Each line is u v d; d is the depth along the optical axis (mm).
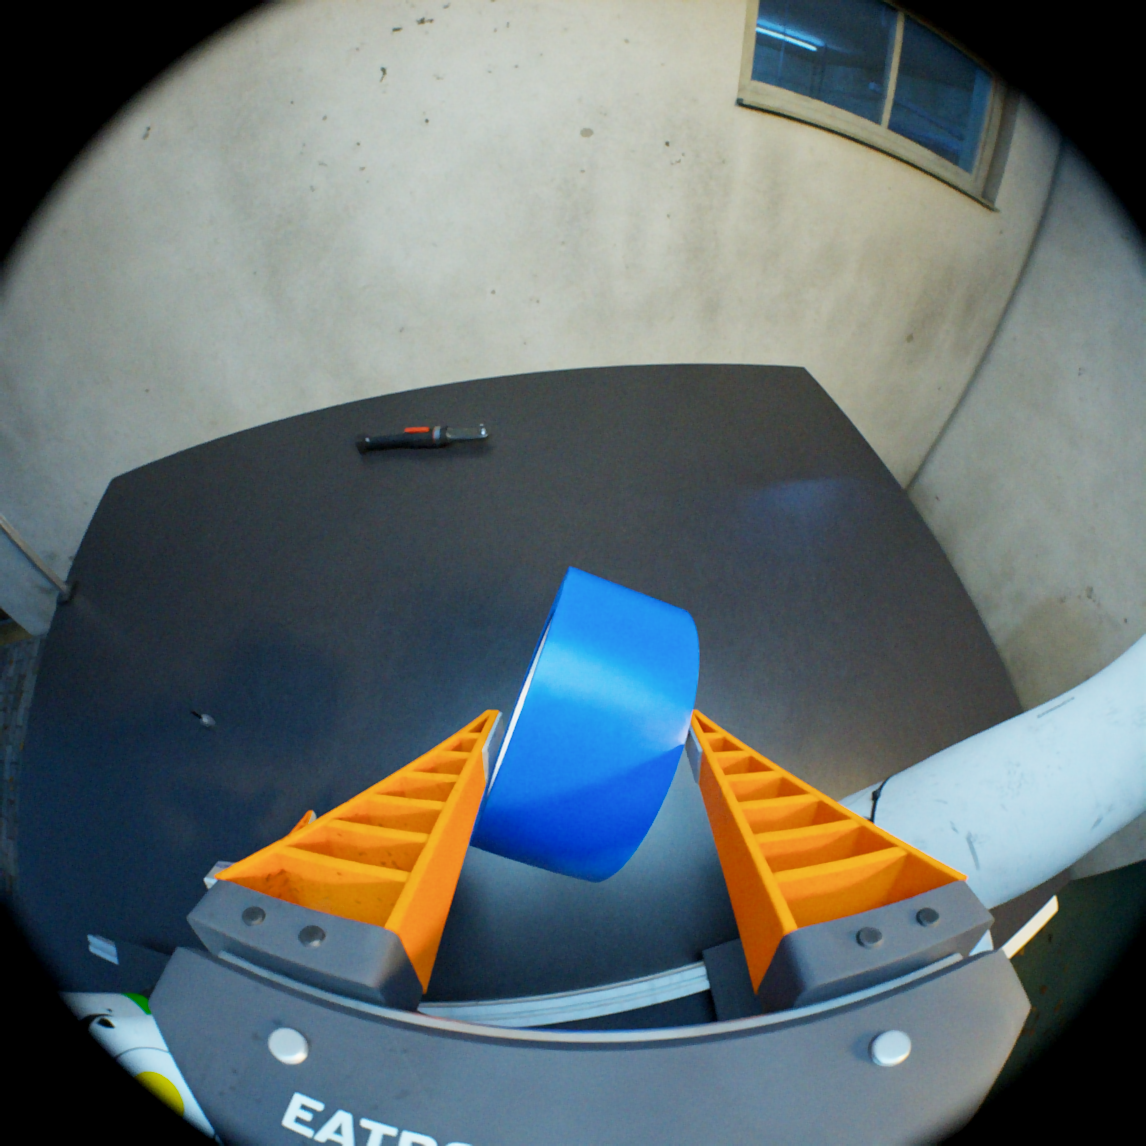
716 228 891
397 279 869
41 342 519
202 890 391
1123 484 779
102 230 426
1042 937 793
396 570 677
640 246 918
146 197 438
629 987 365
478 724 144
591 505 755
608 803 128
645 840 484
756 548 718
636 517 744
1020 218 729
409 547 702
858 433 915
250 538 708
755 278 1018
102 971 252
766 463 832
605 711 131
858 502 790
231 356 872
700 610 653
